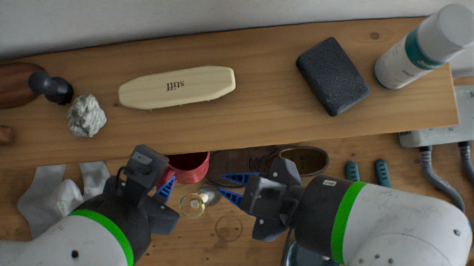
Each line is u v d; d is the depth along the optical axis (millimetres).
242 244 866
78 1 385
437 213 352
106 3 400
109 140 505
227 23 499
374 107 505
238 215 874
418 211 358
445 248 312
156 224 502
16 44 474
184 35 520
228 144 502
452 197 854
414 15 517
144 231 443
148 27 483
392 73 452
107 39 506
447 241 321
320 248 423
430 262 291
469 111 787
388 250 307
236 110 507
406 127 501
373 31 517
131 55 518
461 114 787
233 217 874
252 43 517
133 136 505
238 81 511
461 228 348
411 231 327
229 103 508
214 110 508
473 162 878
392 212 373
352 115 504
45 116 511
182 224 874
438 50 346
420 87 507
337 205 410
